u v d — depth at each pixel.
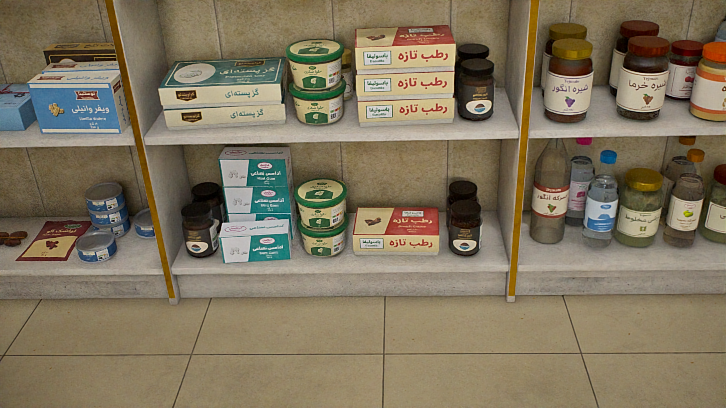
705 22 1.536
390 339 1.540
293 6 1.549
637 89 1.402
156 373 1.477
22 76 1.650
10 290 1.694
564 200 1.593
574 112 1.419
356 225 1.642
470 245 1.592
